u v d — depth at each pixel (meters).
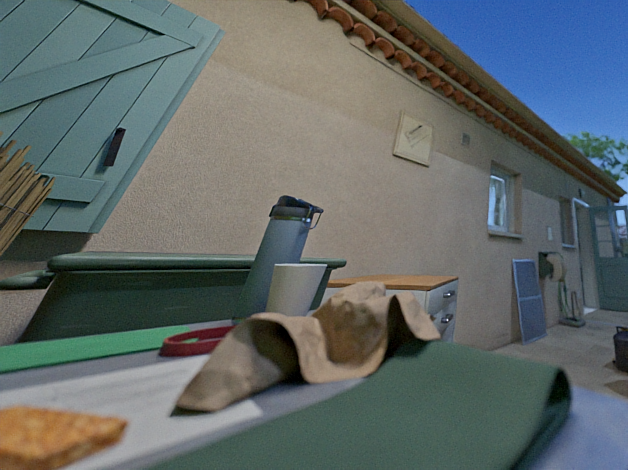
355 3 2.282
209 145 1.484
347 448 0.182
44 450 0.167
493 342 2.893
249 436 0.195
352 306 0.366
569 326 3.982
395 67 2.669
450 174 2.948
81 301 0.519
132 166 1.220
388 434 0.196
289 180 1.745
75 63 1.134
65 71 1.111
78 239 1.111
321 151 1.941
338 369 0.330
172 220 1.321
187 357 0.359
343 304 0.374
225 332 0.447
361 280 1.484
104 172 1.141
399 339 0.370
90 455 0.184
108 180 1.144
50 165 1.047
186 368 0.323
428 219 2.570
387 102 2.497
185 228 1.348
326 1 2.129
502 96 3.651
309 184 1.832
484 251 3.110
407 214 2.397
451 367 0.274
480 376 0.255
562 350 2.916
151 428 0.213
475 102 3.458
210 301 0.651
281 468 0.163
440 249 2.604
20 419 0.196
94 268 0.531
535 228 4.185
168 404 0.247
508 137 4.153
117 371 0.313
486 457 0.170
